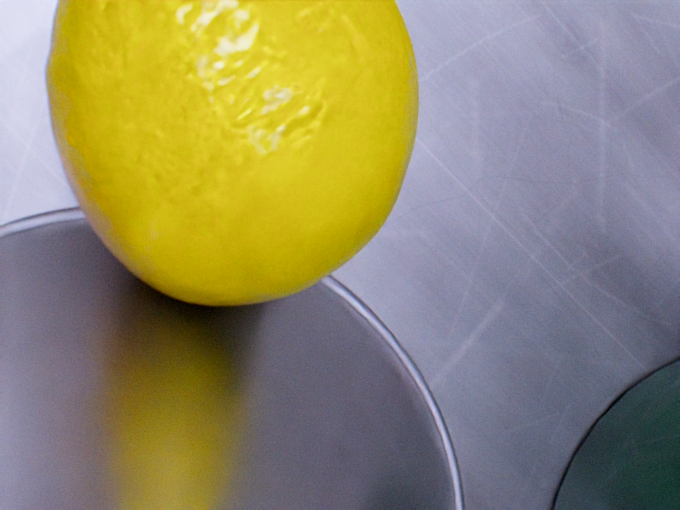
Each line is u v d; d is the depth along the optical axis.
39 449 0.132
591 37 0.225
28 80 0.172
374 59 0.141
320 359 0.180
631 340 0.234
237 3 0.124
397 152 0.152
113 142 0.127
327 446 0.163
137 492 0.130
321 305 0.193
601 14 0.225
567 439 0.228
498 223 0.217
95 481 0.129
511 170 0.218
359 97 0.138
